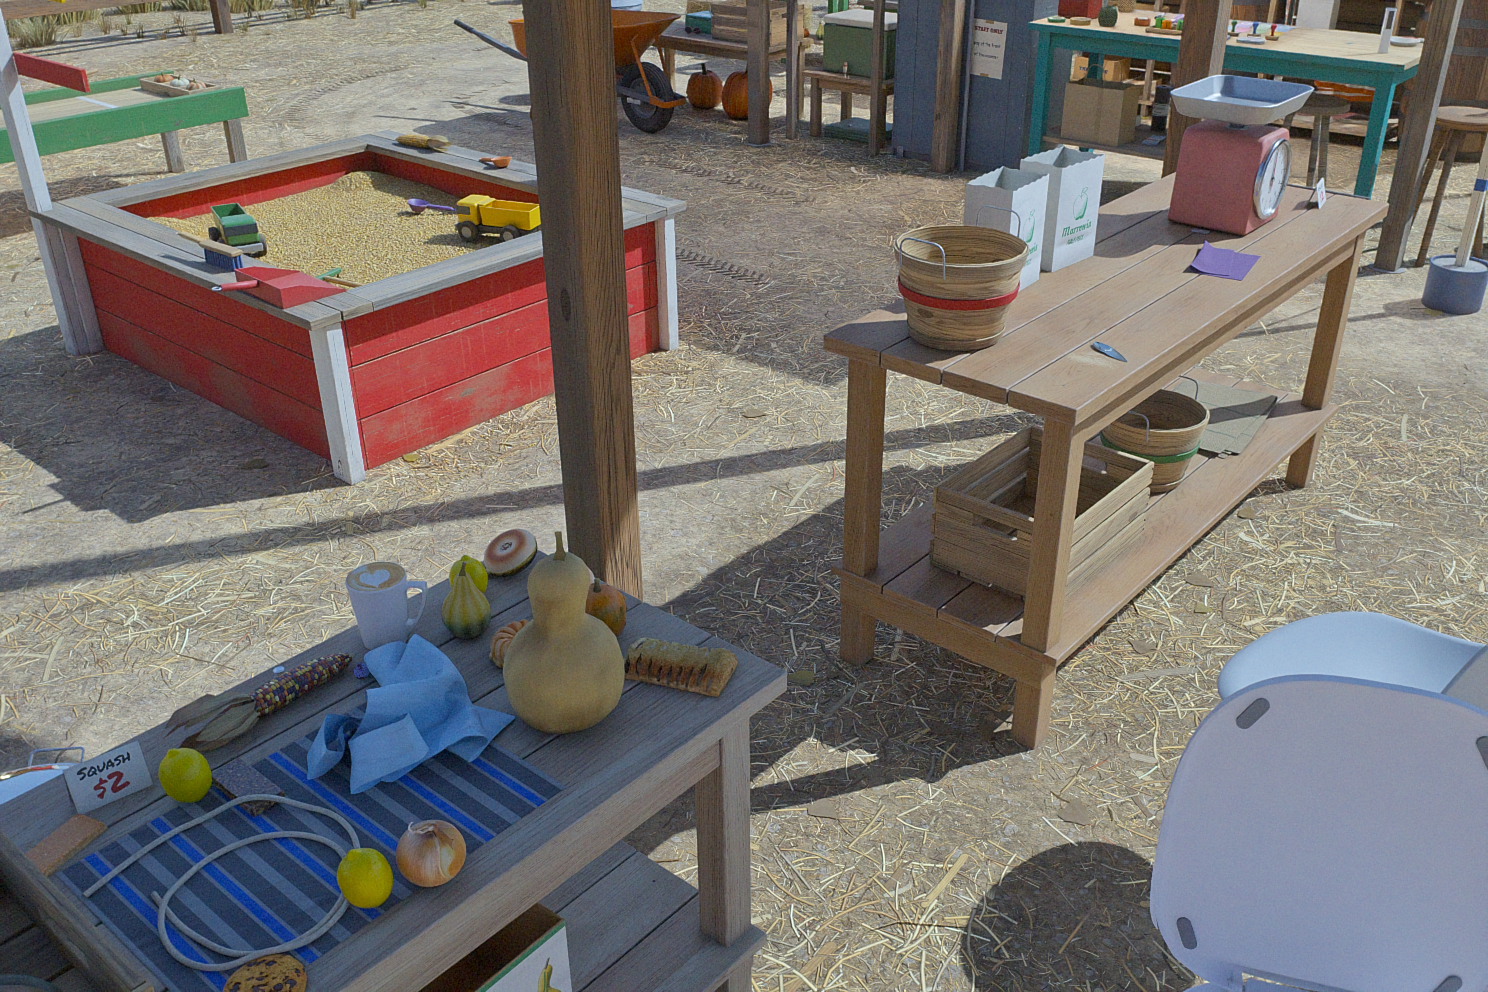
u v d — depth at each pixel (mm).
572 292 2219
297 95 8781
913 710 2954
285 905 1509
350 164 5410
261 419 4251
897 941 2369
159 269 4333
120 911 1503
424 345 4017
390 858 1574
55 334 5003
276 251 4585
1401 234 5444
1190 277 3016
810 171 7002
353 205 5081
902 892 2472
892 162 7155
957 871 2519
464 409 4215
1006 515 2825
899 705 2970
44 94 6446
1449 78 6898
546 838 1603
